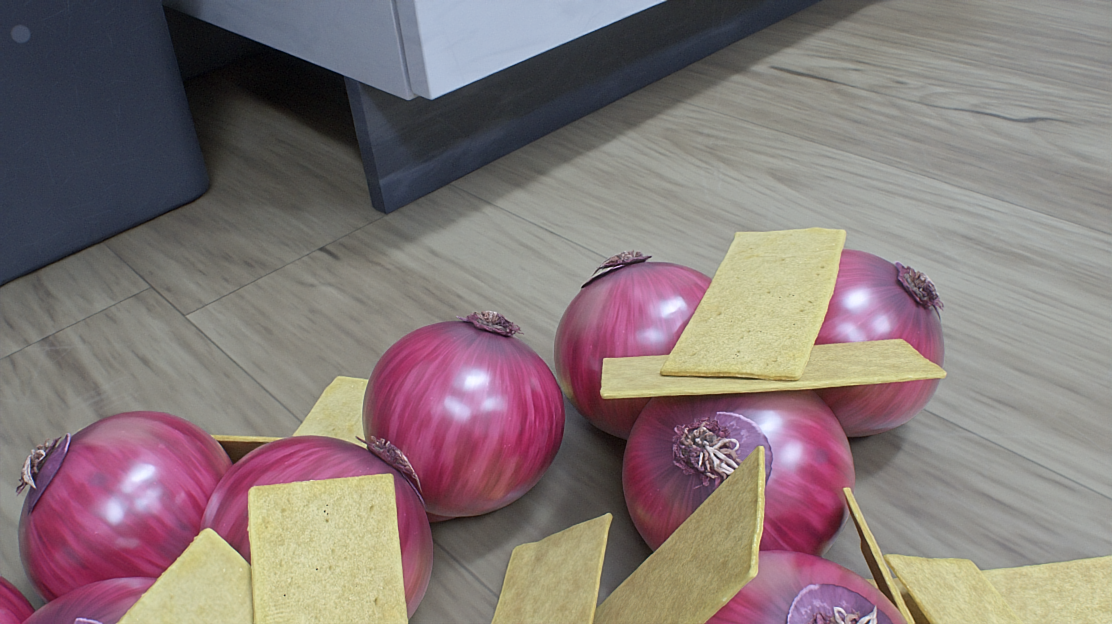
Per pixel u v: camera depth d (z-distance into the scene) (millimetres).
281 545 257
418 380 318
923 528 336
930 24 751
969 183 536
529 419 321
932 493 349
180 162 588
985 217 504
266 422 420
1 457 417
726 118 638
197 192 606
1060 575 309
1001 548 325
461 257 521
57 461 301
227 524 276
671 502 290
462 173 600
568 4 512
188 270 538
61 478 296
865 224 510
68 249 560
